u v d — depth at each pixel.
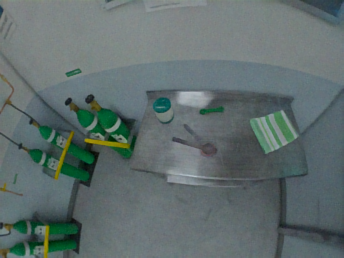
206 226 1.010
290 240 0.573
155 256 0.905
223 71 0.531
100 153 1.605
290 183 0.876
